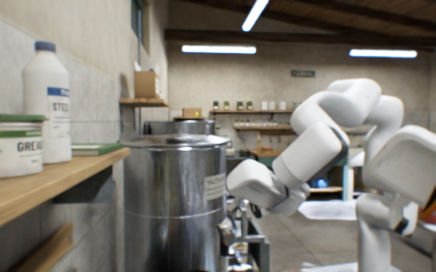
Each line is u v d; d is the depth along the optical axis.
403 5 4.835
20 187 0.385
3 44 0.637
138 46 2.353
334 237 3.882
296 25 6.028
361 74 6.214
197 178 1.194
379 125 0.910
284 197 0.686
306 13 5.744
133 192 1.217
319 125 0.592
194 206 1.193
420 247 3.574
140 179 1.192
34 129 0.475
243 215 1.825
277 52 6.013
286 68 6.046
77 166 0.565
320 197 5.925
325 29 5.992
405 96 6.333
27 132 0.463
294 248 3.547
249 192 0.647
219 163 1.280
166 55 5.312
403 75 6.308
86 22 1.159
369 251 0.935
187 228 1.185
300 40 5.079
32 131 0.471
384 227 0.896
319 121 0.653
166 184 1.164
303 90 6.101
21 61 0.705
